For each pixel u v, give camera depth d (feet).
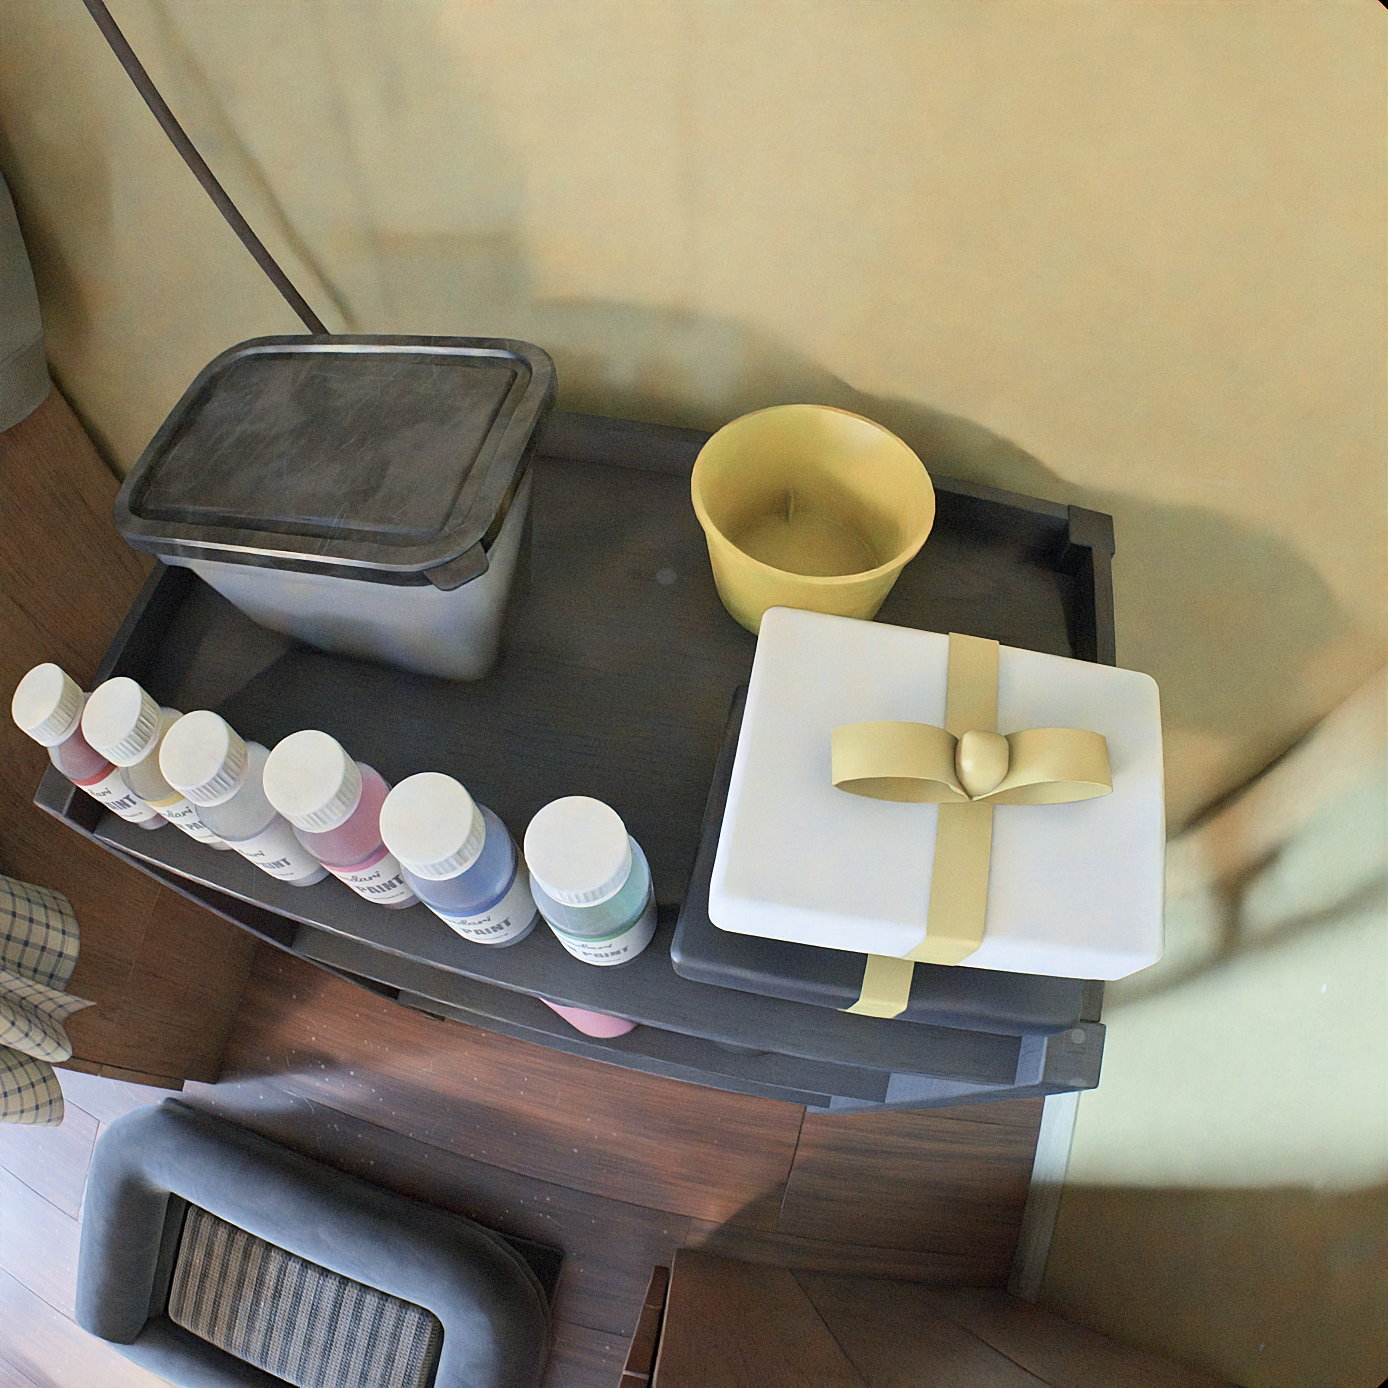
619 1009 1.183
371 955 2.120
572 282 1.456
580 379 1.679
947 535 1.585
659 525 1.596
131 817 1.238
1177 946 2.629
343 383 1.166
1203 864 2.595
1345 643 1.711
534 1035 2.895
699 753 1.376
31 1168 2.970
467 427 1.107
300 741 0.966
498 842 1.068
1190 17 0.718
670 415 1.719
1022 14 0.816
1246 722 2.129
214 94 1.112
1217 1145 1.926
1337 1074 1.503
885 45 0.925
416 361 1.189
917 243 1.223
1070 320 1.262
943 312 1.332
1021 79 0.910
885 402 1.551
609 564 1.554
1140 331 1.230
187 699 1.430
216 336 1.719
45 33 0.917
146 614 1.424
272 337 1.230
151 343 1.763
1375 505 1.330
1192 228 1.021
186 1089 3.292
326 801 0.931
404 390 1.150
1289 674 1.887
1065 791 0.860
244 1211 2.541
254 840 1.067
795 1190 3.166
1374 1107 1.311
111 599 2.374
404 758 1.374
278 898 1.255
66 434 1.984
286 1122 3.258
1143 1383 1.356
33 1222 2.819
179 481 1.086
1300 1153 1.522
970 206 1.132
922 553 1.564
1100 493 1.590
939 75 0.946
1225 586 1.699
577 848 0.906
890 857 0.843
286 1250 2.768
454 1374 2.321
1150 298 1.165
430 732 1.396
